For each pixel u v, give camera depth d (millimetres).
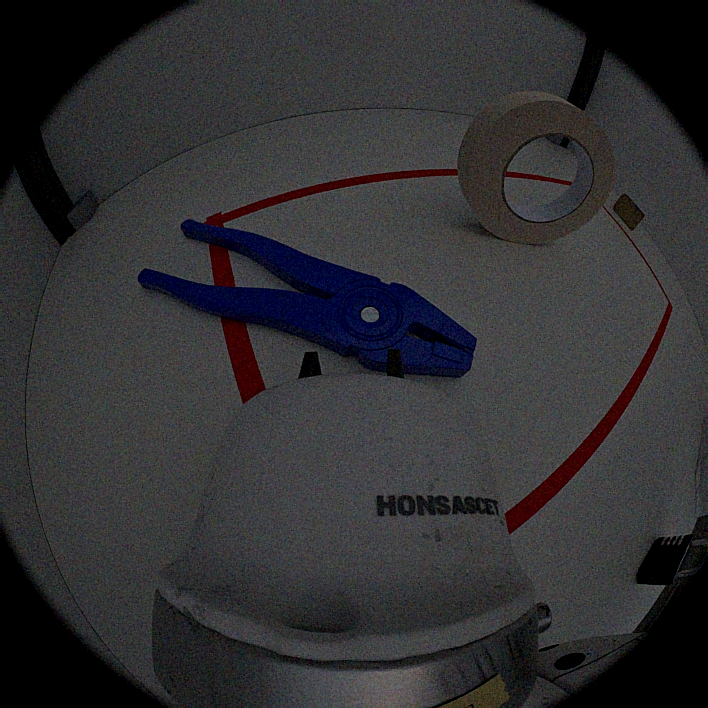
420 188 188
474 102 296
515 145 95
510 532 99
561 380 131
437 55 192
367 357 116
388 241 160
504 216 148
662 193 184
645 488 101
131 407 111
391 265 152
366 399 54
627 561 77
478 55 183
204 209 170
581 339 144
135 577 71
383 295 128
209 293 125
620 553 82
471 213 180
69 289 140
